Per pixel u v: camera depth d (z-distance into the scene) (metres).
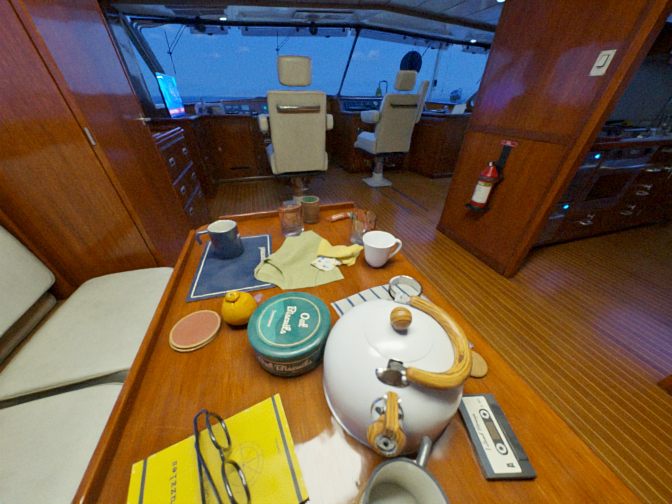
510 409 0.360
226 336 0.466
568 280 1.741
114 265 1.108
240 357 0.428
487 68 1.627
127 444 0.320
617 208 2.051
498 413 0.345
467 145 1.889
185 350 0.433
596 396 1.061
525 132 1.461
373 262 0.637
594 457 0.313
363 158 4.069
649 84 2.104
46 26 0.720
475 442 0.318
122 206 0.983
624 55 1.032
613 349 1.262
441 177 3.949
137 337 0.784
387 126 2.849
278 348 0.371
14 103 0.738
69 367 0.680
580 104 1.200
